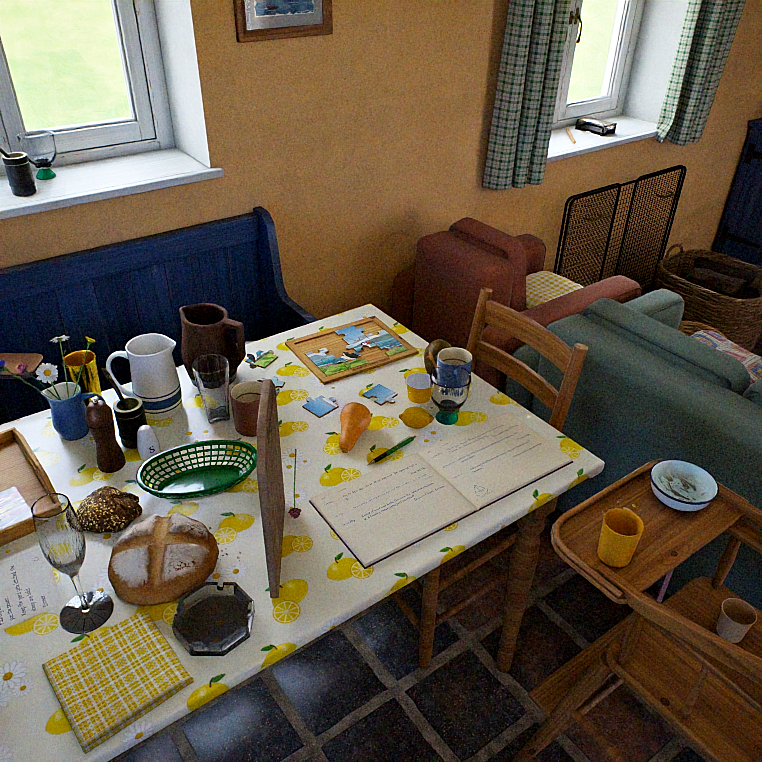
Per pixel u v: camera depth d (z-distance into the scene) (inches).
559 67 97.29
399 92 90.53
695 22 114.21
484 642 78.07
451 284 90.94
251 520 51.90
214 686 41.04
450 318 93.36
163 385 59.82
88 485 54.74
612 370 72.68
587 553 50.32
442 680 74.22
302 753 67.81
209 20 72.68
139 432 55.88
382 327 74.86
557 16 93.71
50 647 42.99
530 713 71.47
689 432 67.13
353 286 101.48
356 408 59.17
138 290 81.06
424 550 49.75
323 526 51.51
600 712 71.59
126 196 76.11
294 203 89.03
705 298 121.39
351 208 94.70
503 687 73.67
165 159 82.48
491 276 86.39
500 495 53.96
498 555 88.44
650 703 49.50
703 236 155.31
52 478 55.33
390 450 58.13
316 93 83.68
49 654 42.59
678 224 146.67
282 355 70.63
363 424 59.14
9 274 71.28
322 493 53.82
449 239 93.40
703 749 46.69
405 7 85.32
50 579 47.19
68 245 74.93
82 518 50.36
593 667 53.23
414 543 50.22
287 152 85.07
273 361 69.68
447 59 92.55
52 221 72.83
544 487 55.28
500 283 87.75
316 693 72.80
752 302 118.07
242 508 52.90
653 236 134.36
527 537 63.18
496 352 74.62
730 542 54.39
